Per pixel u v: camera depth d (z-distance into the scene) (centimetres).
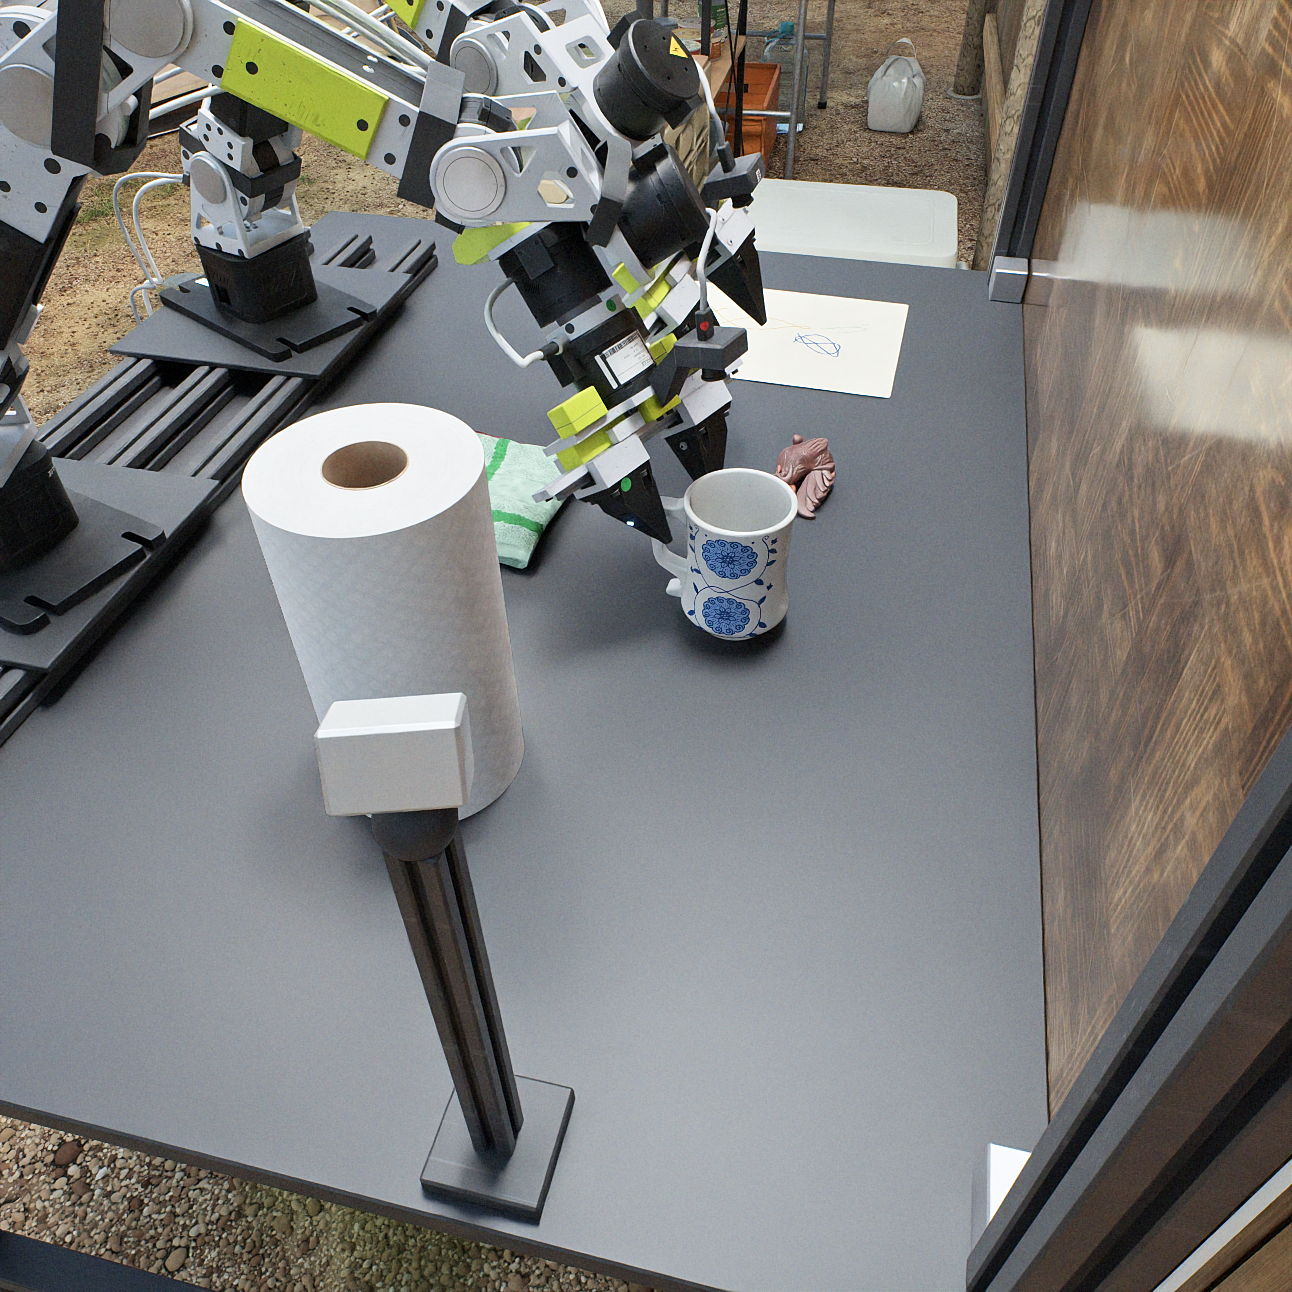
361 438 57.0
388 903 62.5
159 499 86.0
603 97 74.1
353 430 57.6
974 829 66.2
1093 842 53.3
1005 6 368.6
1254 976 23.5
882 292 121.1
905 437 99.0
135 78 57.4
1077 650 63.7
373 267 126.5
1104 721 54.9
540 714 73.5
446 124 60.8
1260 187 43.6
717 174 77.2
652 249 67.5
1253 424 40.0
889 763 70.2
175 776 69.6
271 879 63.7
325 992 58.4
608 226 64.9
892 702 74.2
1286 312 38.5
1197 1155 30.9
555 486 68.2
